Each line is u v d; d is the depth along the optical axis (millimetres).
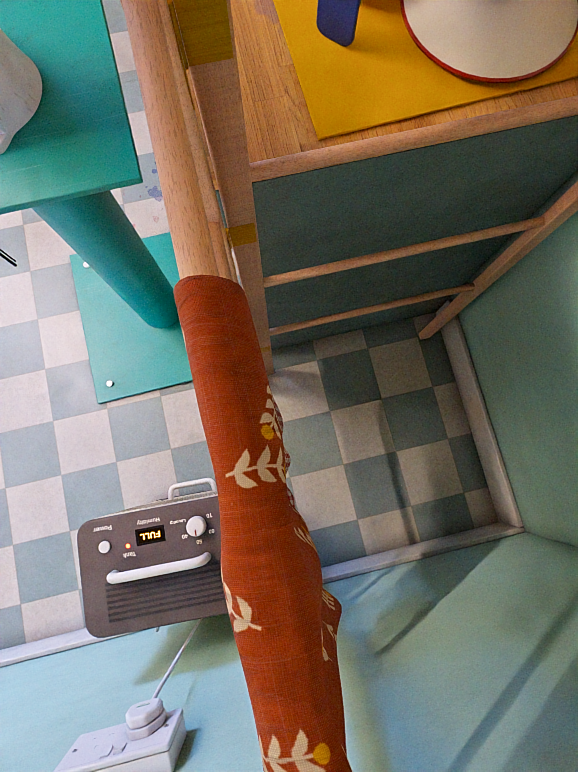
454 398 1406
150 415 1384
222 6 272
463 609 825
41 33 611
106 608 824
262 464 166
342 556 1322
